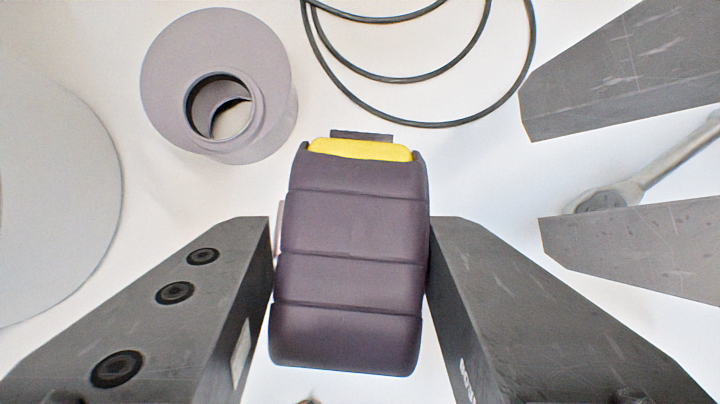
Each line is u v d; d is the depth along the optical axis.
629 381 0.065
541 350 0.071
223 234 0.110
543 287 0.088
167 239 0.347
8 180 0.218
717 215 0.090
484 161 0.346
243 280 0.091
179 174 0.352
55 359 0.069
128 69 0.362
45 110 0.261
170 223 0.348
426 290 0.122
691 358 0.327
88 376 0.065
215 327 0.076
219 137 0.354
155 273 0.093
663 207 0.096
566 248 0.106
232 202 0.349
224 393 0.077
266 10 0.364
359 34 0.360
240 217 0.120
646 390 0.063
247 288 0.095
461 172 0.346
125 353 0.070
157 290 0.087
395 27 0.360
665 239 0.095
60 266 0.284
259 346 0.337
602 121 0.120
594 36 0.108
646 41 0.102
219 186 0.350
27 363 0.068
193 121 0.293
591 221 0.103
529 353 0.070
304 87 0.357
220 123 0.356
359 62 0.357
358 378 0.332
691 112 0.346
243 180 0.350
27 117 0.240
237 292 0.086
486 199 0.343
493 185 0.344
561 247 0.106
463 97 0.352
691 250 0.092
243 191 0.349
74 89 0.362
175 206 0.350
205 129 0.316
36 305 0.295
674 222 0.094
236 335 0.085
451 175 0.346
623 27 0.105
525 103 0.116
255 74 0.293
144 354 0.070
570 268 0.105
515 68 0.353
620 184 0.321
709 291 0.090
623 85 0.103
